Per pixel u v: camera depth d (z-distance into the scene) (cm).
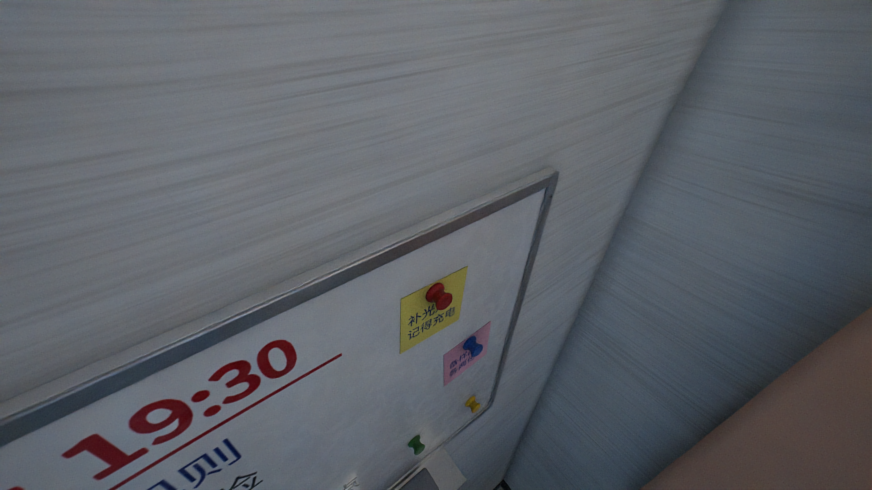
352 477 48.7
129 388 21.1
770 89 44.4
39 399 18.7
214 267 21.6
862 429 44.5
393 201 27.9
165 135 16.7
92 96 14.6
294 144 20.6
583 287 74.4
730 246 53.3
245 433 29.7
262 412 29.7
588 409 92.7
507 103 30.0
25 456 19.7
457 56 24.3
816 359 45.4
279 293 24.3
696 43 45.7
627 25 34.6
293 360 28.6
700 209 54.5
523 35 27.0
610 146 46.6
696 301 60.1
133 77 15.0
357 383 36.6
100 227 17.1
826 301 47.7
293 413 32.4
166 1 14.5
